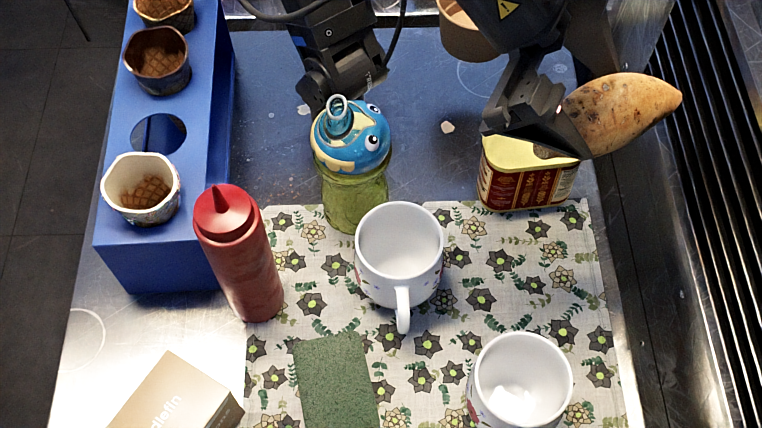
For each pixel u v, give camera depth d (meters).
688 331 0.666
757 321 0.539
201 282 0.730
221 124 0.844
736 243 0.535
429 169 0.819
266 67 0.892
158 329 0.726
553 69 0.890
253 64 0.894
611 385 0.697
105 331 0.725
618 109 0.527
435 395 0.692
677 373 0.700
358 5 0.701
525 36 0.486
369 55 0.729
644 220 0.776
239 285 0.649
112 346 0.717
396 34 0.713
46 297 1.710
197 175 0.689
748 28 0.529
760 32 0.527
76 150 1.914
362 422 0.647
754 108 0.505
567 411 0.684
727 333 0.580
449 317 0.731
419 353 0.712
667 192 0.660
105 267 0.759
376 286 0.672
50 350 1.646
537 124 0.518
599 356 0.711
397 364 0.707
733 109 0.568
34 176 1.874
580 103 0.536
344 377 0.667
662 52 0.689
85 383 0.699
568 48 0.568
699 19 0.589
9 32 2.117
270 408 0.686
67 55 2.074
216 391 0.617
